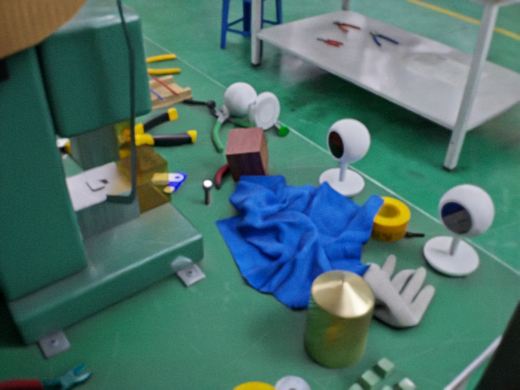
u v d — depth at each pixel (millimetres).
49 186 498
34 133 462
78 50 450
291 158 877
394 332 579
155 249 613
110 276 577
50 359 542
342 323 497
